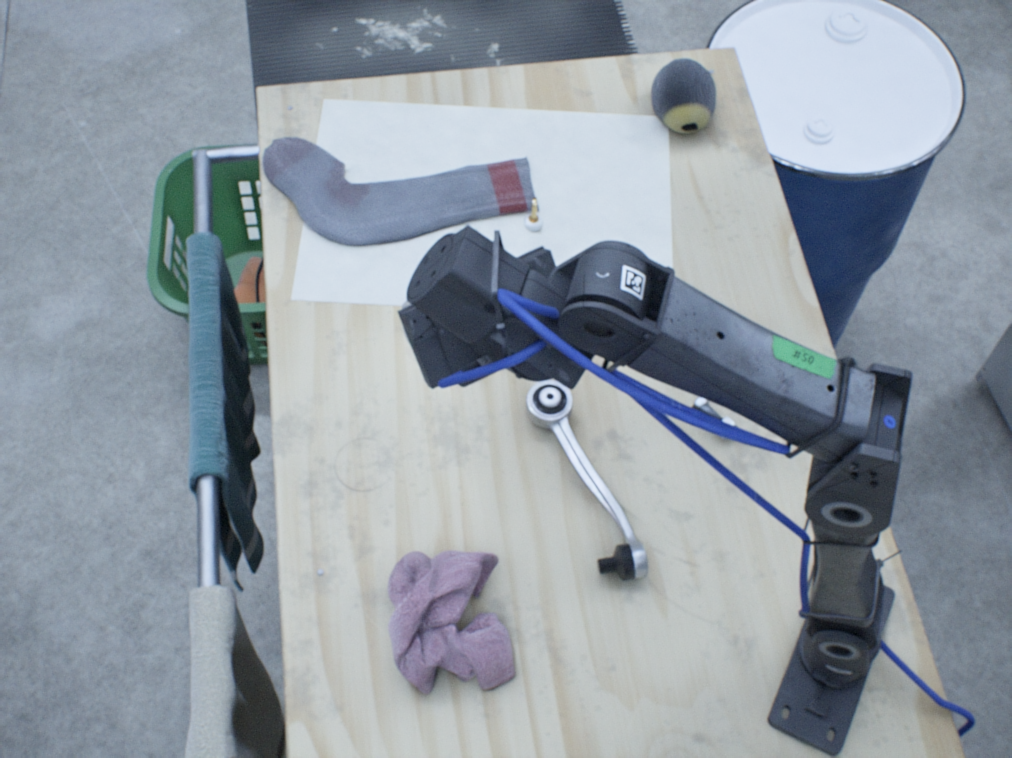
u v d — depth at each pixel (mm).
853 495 920
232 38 2946
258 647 2175
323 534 1335
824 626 1155
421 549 1327
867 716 1241
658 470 1380
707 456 949
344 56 2915
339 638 1275
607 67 1700
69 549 2265
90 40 2936
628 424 1410
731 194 1587
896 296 2583
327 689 1248
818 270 2047
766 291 1509
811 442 887
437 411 1416
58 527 2288
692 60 1624
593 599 1301
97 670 2149
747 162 1615
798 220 1950
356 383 1433
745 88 1683
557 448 1393
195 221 1644
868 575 1099
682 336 856
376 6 3003
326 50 2924
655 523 1347
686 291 873
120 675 2145
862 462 879
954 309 2568
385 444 1393
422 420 1409
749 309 1495
